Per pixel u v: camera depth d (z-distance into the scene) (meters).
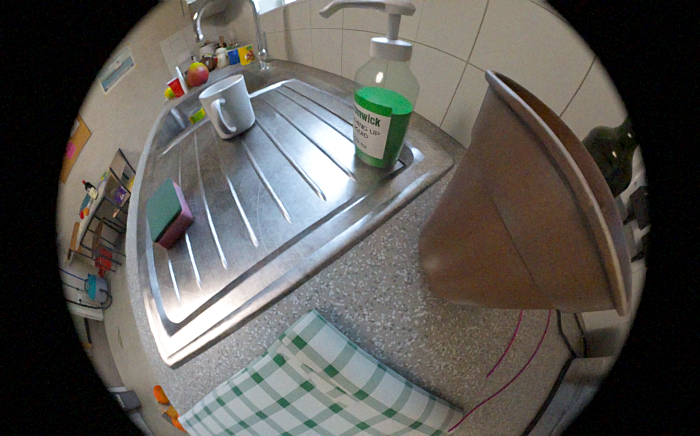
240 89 0.187
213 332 0.119
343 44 0.273
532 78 0.089
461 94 0.195
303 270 0.156
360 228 0.176
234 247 0.168
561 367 0.083
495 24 0.068
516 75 0.105
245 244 0.170
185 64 0.631
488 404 0.091
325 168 0.218
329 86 0.323
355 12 0.182
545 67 0.061
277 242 0.174
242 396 0.091
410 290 0.156
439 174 0.216
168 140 0.326
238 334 0.127
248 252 0.167
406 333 0.139
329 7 0.052
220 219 0.180
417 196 0.201
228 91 0.170
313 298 0.149
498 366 0.114
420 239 0.170
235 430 0.066
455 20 0.102
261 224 0.181
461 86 0.185
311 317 0.126
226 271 0.156
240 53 0.451
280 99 0.305
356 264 0.165
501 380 0.104
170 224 0.143
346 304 0.149
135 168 0.858
